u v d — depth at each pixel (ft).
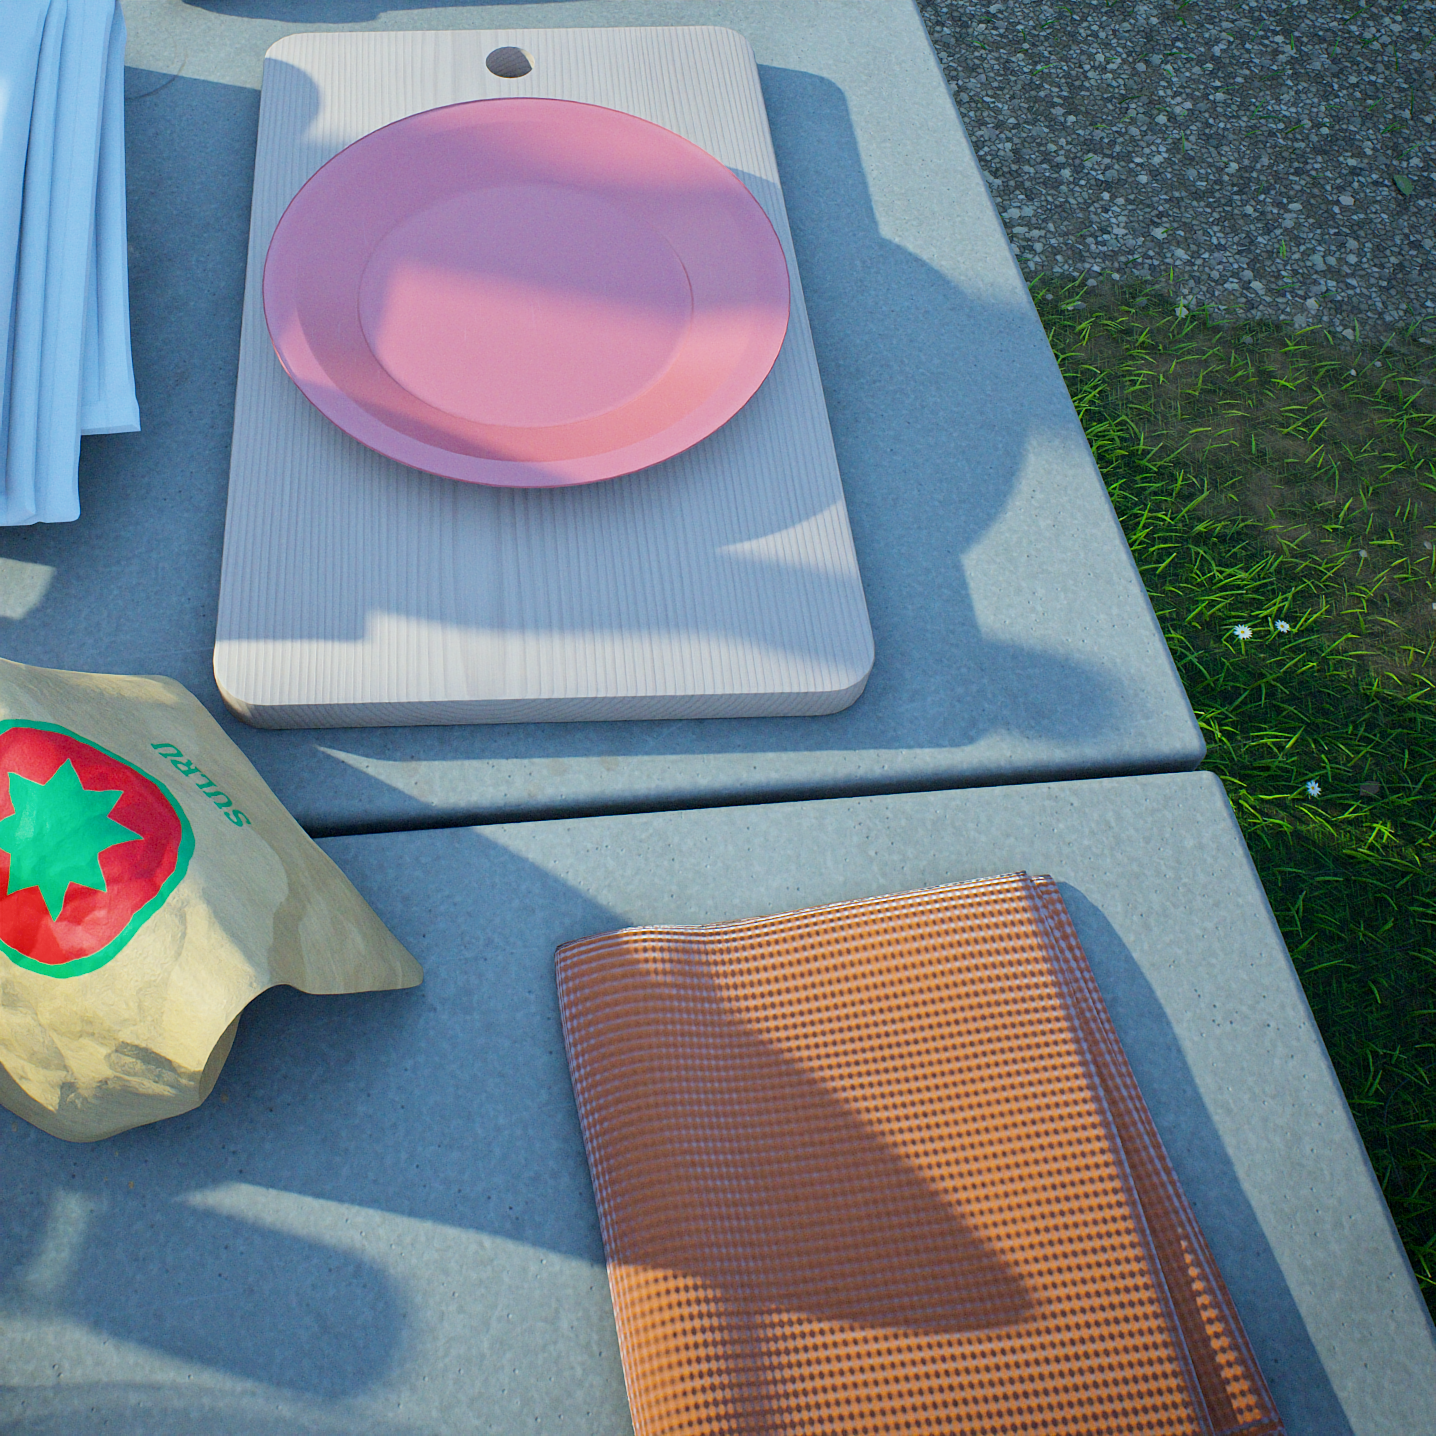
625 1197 1.407
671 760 1.721
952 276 2.153
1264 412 5.612
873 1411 1.316
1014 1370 1.334
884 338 2.086
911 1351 1.345
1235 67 6.737
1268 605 5.114
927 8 6.976
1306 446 5.521
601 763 1.719
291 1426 1.347
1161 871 1.643
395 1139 1.485
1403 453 5.503
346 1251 1.428
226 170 2.278
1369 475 5.446
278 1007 1.559
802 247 2.186
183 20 2.482
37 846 1.355
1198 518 5.338
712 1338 1.332
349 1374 1.370
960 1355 1.342
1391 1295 1.407
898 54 2.433
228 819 1.446
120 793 1.392
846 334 2.090
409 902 1.623
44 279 1.898
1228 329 5.847
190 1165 1.472
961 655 1.799
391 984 1.497
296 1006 1.560
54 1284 1.412
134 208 2.231
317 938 1.406
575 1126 1.492
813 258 2.173
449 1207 1.450
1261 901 1.625
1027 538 1.895
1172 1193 1.427
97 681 1.591
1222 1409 1.329
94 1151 1.479
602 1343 1.384
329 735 1.739
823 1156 1.449
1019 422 2.001
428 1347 1.382
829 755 1.725
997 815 1.681
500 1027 1.547
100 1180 1.464
